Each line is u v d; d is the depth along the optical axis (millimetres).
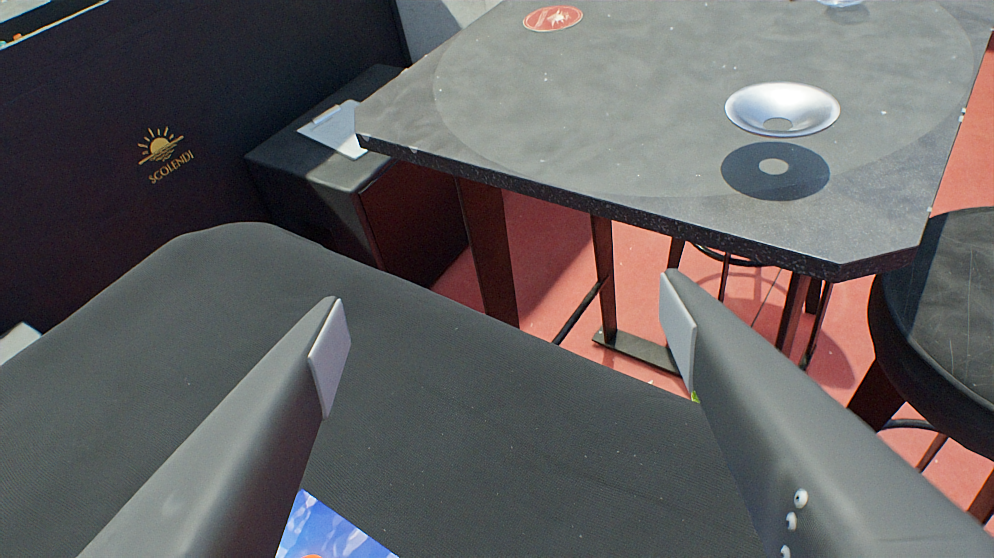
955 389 723
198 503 110
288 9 1938
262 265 659
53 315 1652
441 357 535
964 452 1440
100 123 1603
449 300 589
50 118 1510
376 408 511
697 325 154
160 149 1748
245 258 671
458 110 843
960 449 1447
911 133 661
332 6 2065
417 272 1999
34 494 500
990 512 819
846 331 1725
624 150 718
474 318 557
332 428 504
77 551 460
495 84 879
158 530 104
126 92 1631
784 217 599
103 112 1601
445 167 780
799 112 636
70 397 573
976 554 87
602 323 1726
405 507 446
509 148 758
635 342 1775
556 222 2244
